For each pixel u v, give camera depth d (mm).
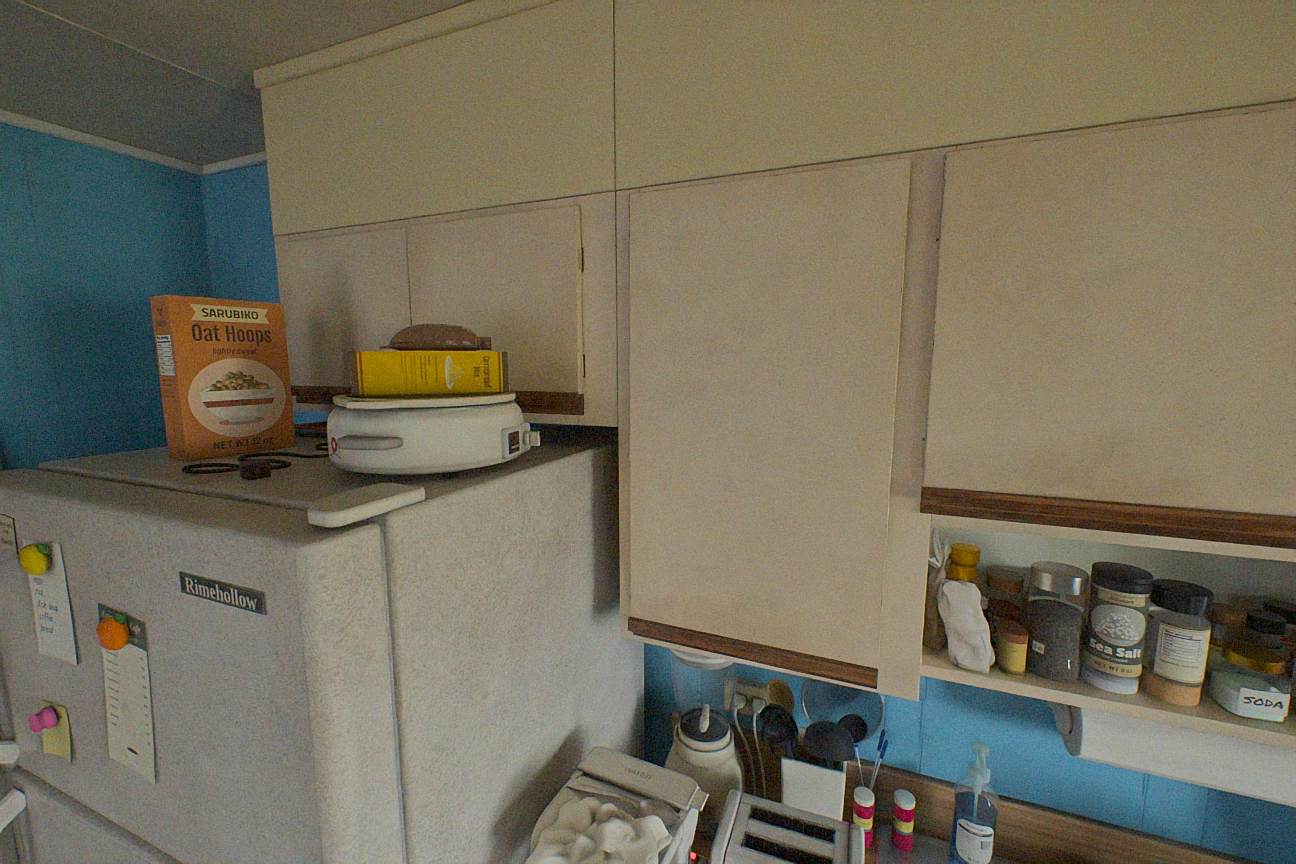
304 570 514
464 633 698
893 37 709
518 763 823
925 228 724
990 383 701
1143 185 619
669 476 890
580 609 977
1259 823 907
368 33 1025
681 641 908
